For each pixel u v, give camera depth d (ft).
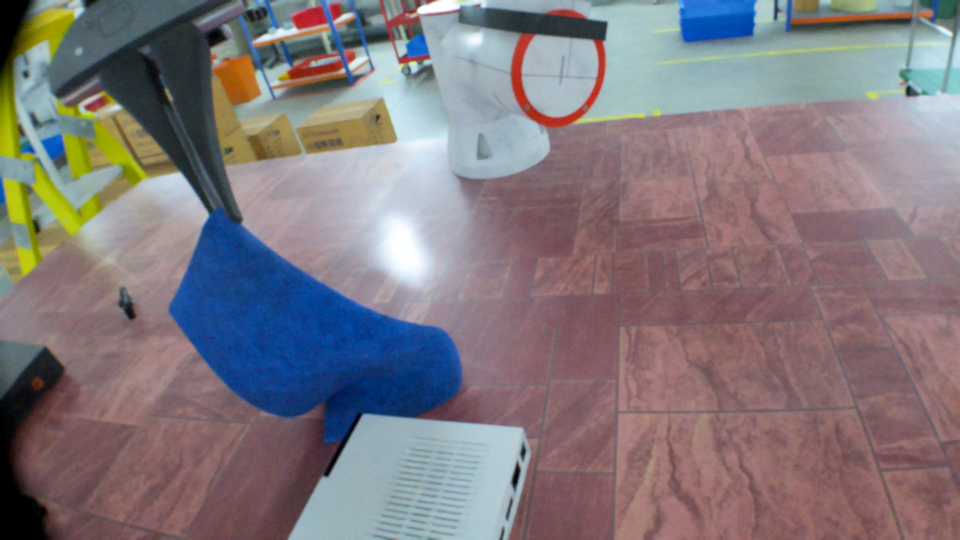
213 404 1.379
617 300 1.476
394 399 1.280
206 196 0.942
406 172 2.446
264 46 23.423
